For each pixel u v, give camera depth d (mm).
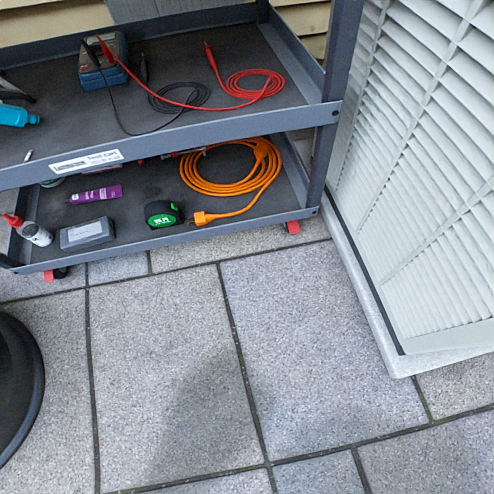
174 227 732
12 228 717
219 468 571
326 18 838
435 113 330
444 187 355
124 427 618
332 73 364
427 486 533
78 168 419
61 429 620
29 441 611
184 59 561
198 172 812
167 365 683
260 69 520
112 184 813
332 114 424
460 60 273
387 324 637
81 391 660
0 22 685
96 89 531
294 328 709
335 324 707
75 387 665
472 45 254
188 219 722
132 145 405
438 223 394
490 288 324
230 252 817
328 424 601
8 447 594
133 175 824
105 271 810
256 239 832
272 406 626
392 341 632
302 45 489
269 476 561
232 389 649
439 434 574
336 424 599
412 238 462
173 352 697
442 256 398
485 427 574
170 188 792
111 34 564
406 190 449
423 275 455
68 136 469
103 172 838
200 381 661
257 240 830
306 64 500
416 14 312
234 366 674
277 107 467
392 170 462
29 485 572
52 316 755
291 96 479
